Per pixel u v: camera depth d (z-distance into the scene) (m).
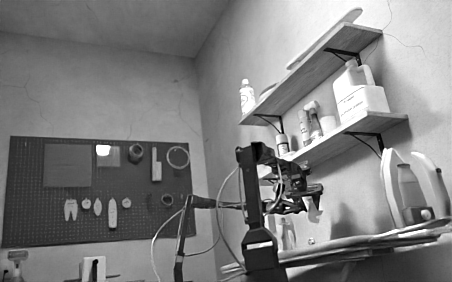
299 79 1.790
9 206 2.519
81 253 2.611
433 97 1.302
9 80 2.831
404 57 1.417
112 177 2.857
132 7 2.858
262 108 2.051
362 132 1.466
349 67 1.516
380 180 1.499
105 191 2.800
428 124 1.316
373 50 1.557
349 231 1.644
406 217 1.038
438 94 1.285
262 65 2.393
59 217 2.616
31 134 2.757
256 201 1.088
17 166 2.624
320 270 1.810
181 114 3.310
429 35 1.325
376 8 1.551
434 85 1.300
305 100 1.968
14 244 2.454
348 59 1.669
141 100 3.205
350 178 1.650
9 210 2.511
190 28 3.170
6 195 2.535
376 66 1.539
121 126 3.052
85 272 2.064
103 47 3.240
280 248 2.130
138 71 3.292
